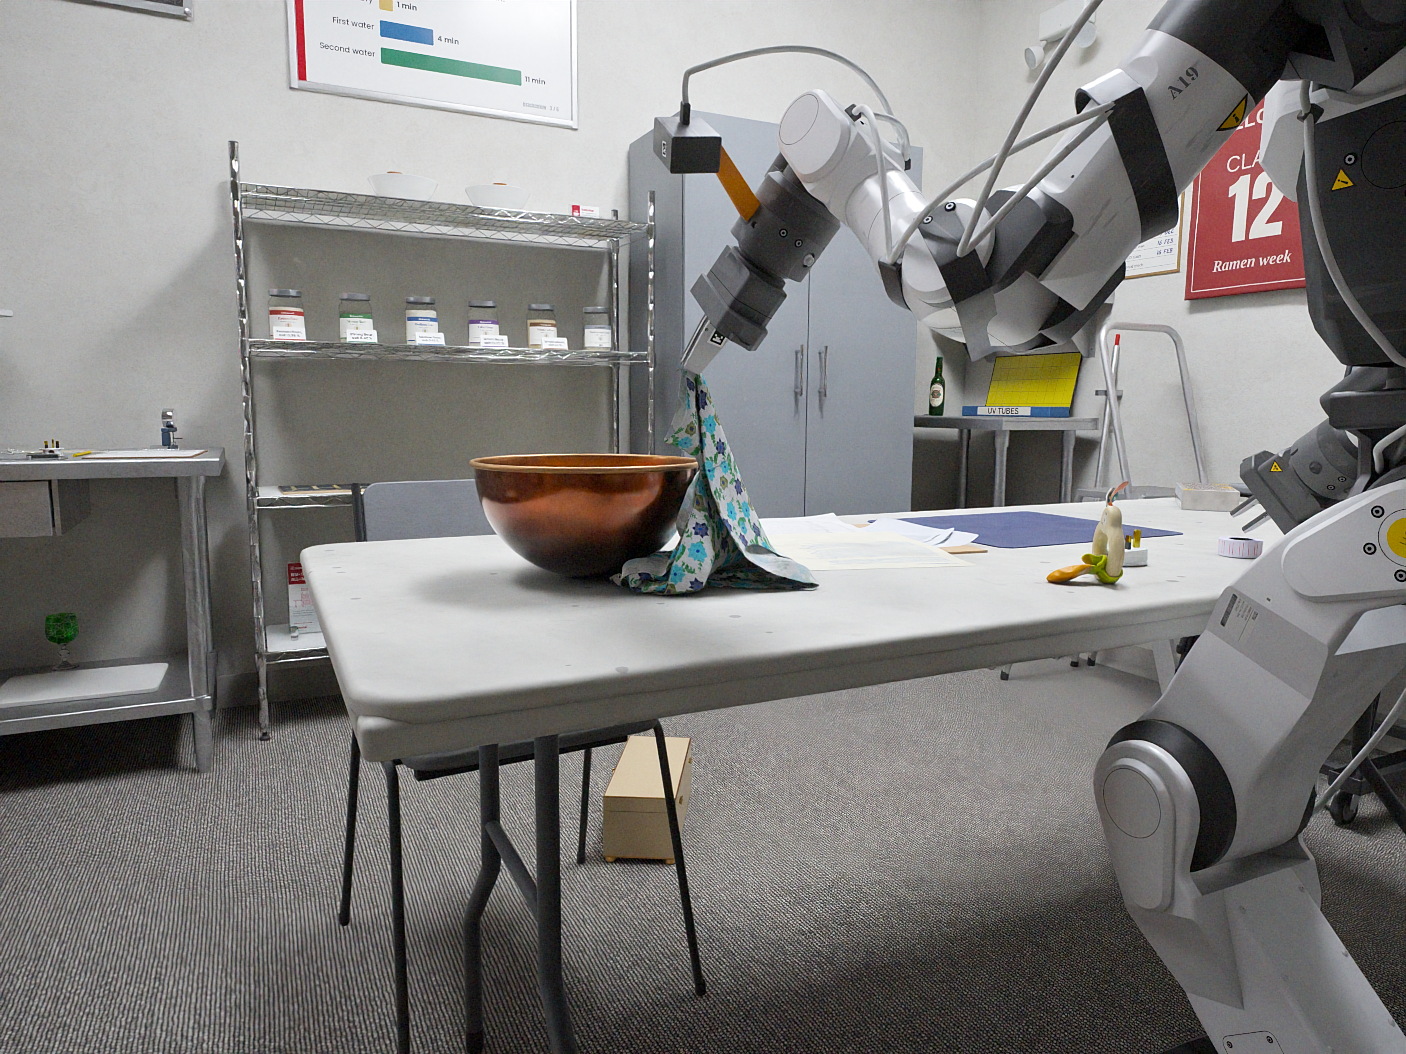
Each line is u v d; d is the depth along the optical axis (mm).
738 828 2067
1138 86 598
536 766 927
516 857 1080
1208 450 3007
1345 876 1875
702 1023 1414
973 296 655
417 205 2673
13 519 2079
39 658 2636
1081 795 2257
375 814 2123
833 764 2441
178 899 1755
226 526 2809
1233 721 839
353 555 1193
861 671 789
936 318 716
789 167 889
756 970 1548
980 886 1825
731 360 2971
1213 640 853
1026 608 909
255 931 1651
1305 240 727
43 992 1476
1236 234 2856
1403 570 672
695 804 2190
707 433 982
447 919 1694
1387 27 541
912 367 3292
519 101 3044
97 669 2514
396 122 2891
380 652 731
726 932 1659
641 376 3214
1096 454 3405
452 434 3075
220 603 2825
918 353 3885
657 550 1033
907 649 804
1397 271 653
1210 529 1516
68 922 1675
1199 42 584
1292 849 929
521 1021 1416
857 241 3131
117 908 1722
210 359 2740
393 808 1295
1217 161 2904
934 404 3502
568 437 3253
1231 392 2927
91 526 2655
